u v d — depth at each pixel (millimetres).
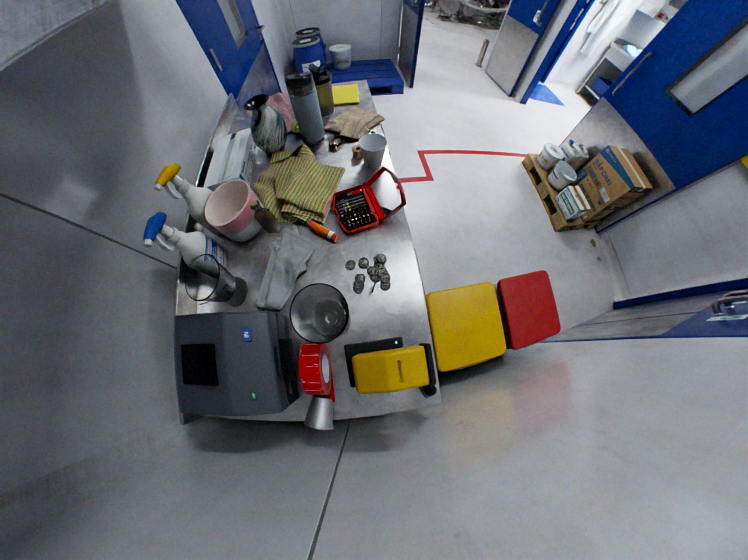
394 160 1763
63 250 212
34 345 158
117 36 253
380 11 1632
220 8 605
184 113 521
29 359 149
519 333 779
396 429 467
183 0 406
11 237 144
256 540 143
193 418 386
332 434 475
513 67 1894
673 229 906
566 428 252
